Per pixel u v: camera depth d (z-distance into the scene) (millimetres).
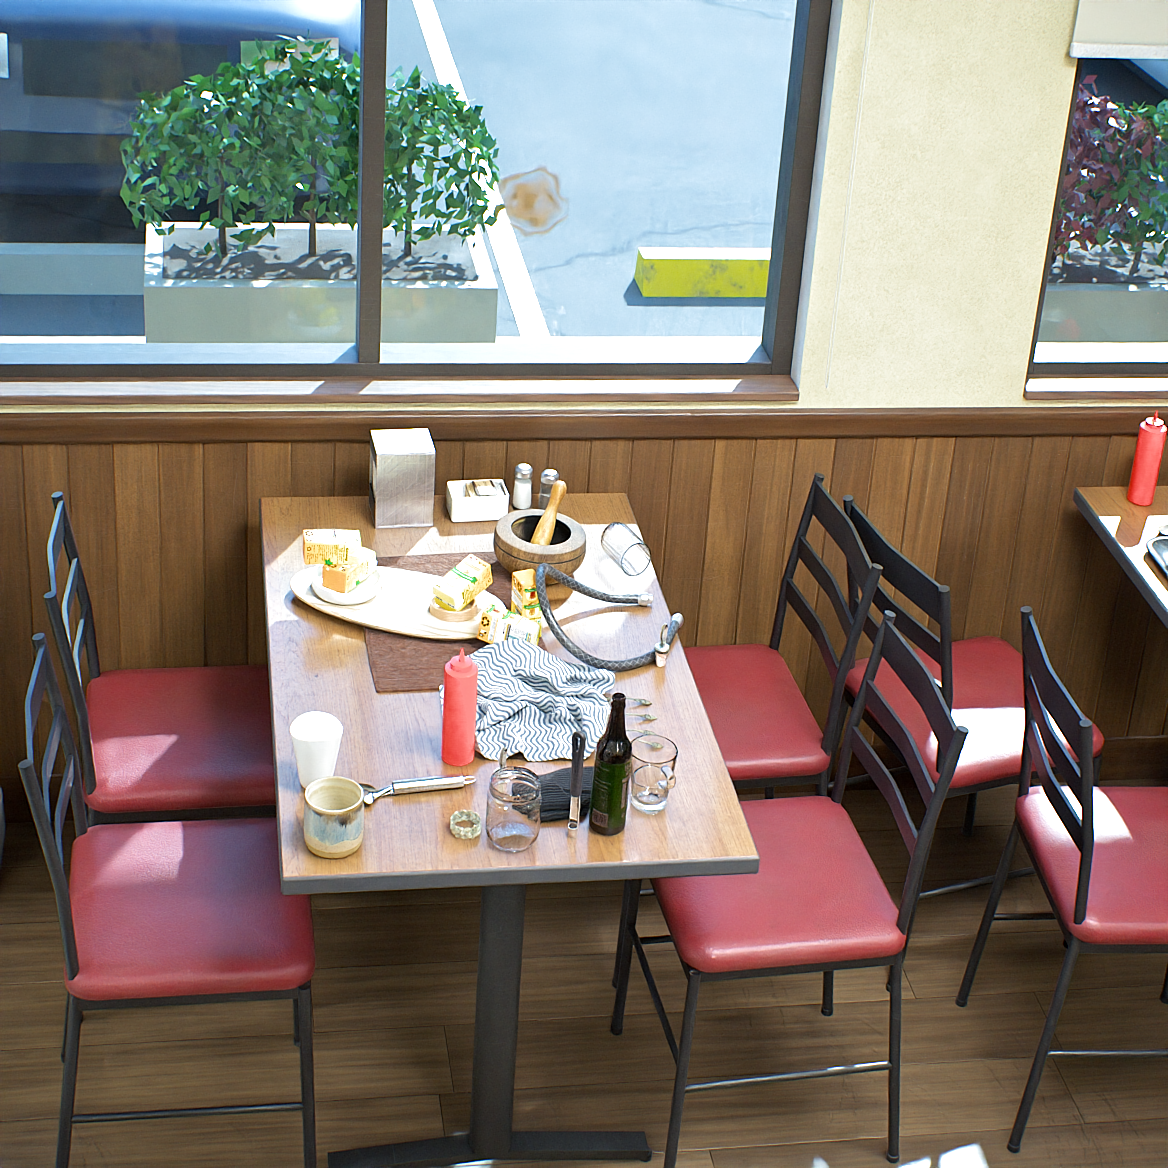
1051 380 4577
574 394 4350
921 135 4243
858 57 4151
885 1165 3895
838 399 4471
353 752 3531
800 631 4702
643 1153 3838
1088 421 4575
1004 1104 4055
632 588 4064
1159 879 3845
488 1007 3622
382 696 3682
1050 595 4769
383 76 4086
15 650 4405
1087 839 3668
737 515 4547
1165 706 4958
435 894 4475
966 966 4399
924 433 4526
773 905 3701
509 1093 3717
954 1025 4238
